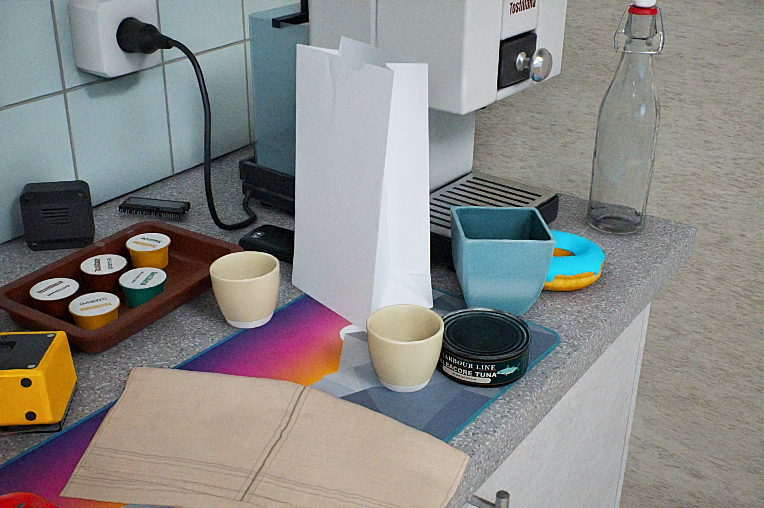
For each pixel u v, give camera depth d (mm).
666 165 1418
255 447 715
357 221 861
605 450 1184
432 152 1078
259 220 1113
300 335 876
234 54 1272
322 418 743
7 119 1010
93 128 1108
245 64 1295
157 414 755
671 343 1523
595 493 1199
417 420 758
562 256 1000
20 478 690
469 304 890
